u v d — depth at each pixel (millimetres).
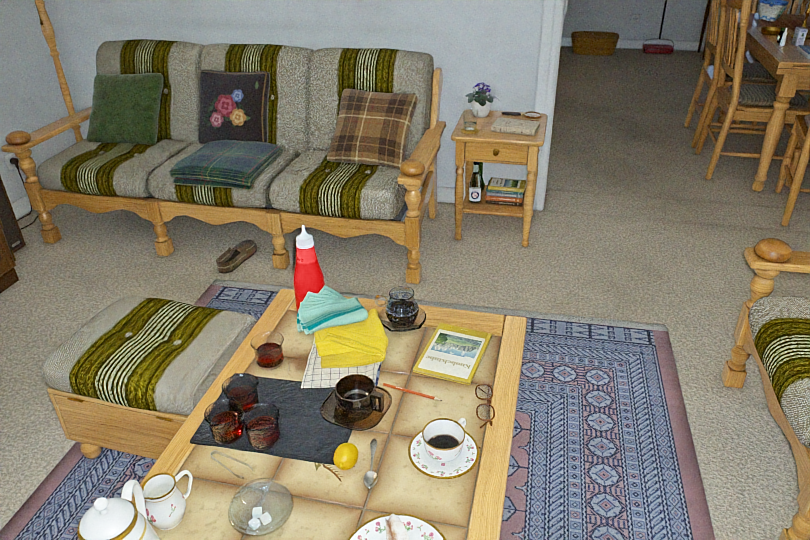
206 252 3252
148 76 3325
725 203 3647
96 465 2072
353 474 1316
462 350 1638
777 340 1894
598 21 6796
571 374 2415
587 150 4367
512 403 1486
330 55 3193
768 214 3524
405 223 2820
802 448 1730
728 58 3698
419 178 2669
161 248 3200
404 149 3007
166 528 1202
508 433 1407
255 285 2972
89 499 1958
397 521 1090
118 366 1846
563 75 5980
